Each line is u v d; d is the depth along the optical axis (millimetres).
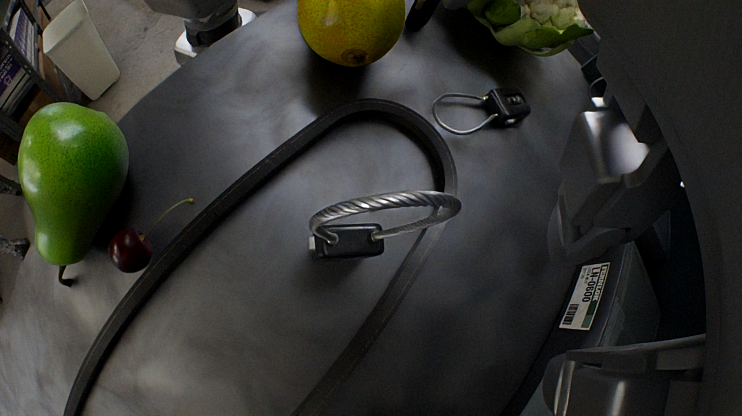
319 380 123
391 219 159
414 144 177
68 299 92
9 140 481
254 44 173
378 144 171
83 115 75
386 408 125
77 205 75
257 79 165
